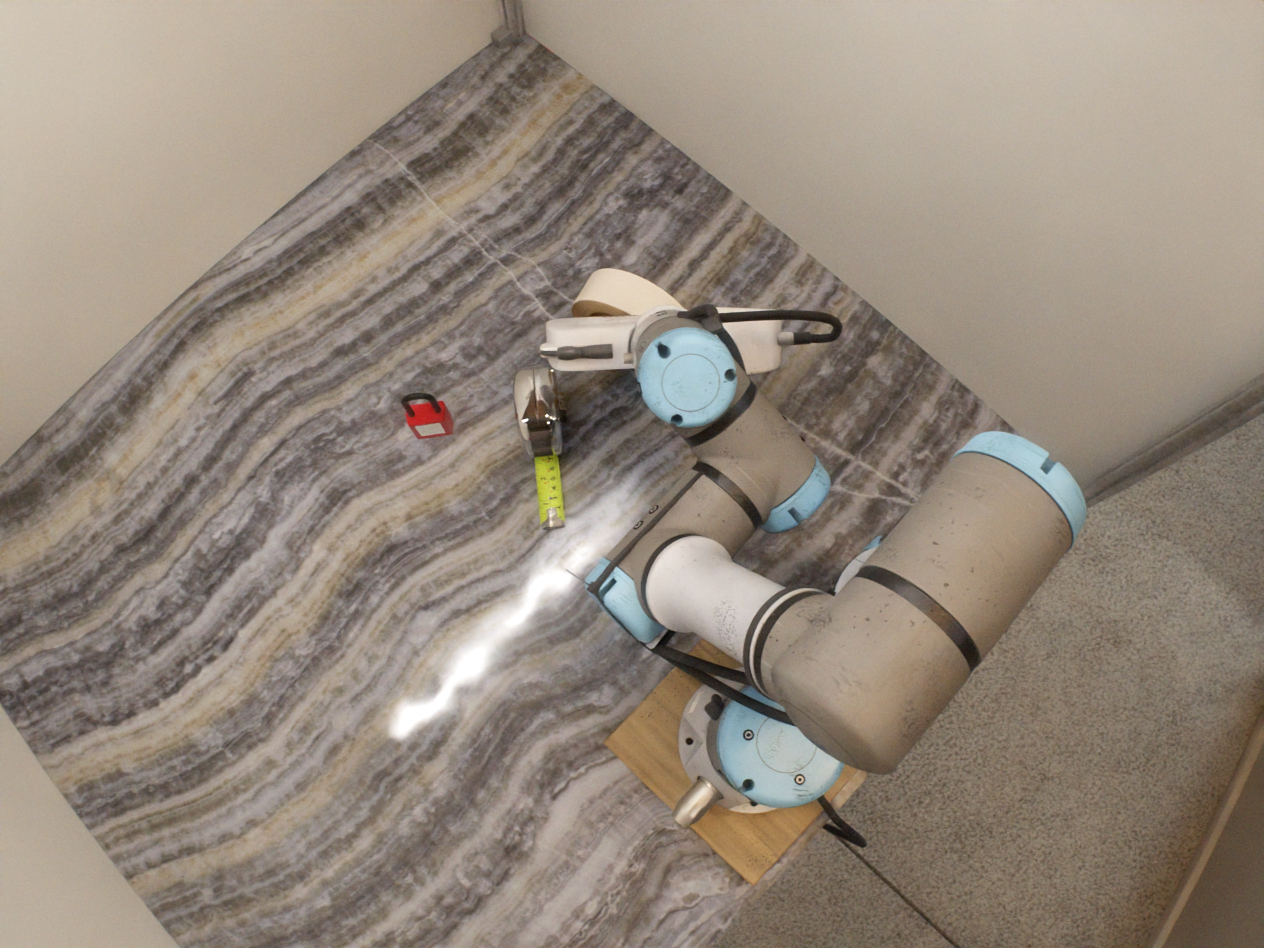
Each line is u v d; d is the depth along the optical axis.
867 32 0.638
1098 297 0.660
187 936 0.734
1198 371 0.628
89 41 0.622
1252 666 1.560
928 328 0.876
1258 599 1.599
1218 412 0.614
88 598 0.825
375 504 0.858
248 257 0.937
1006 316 0.767
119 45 0.648
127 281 0.844
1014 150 0.617
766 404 0.605
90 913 0.657
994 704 1.543
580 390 0.894
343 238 0.944
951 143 0.662
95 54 0.635
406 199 0.958
